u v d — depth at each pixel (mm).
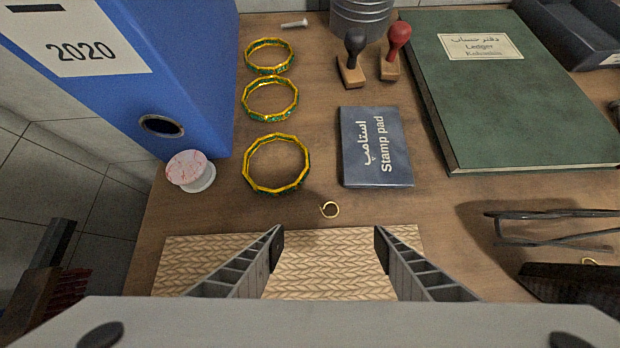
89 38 117
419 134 265
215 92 219
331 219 214
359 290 182
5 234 513
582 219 219
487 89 272
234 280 90
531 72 289
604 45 352
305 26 358
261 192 218
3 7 101
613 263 200
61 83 140
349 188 230
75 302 516
